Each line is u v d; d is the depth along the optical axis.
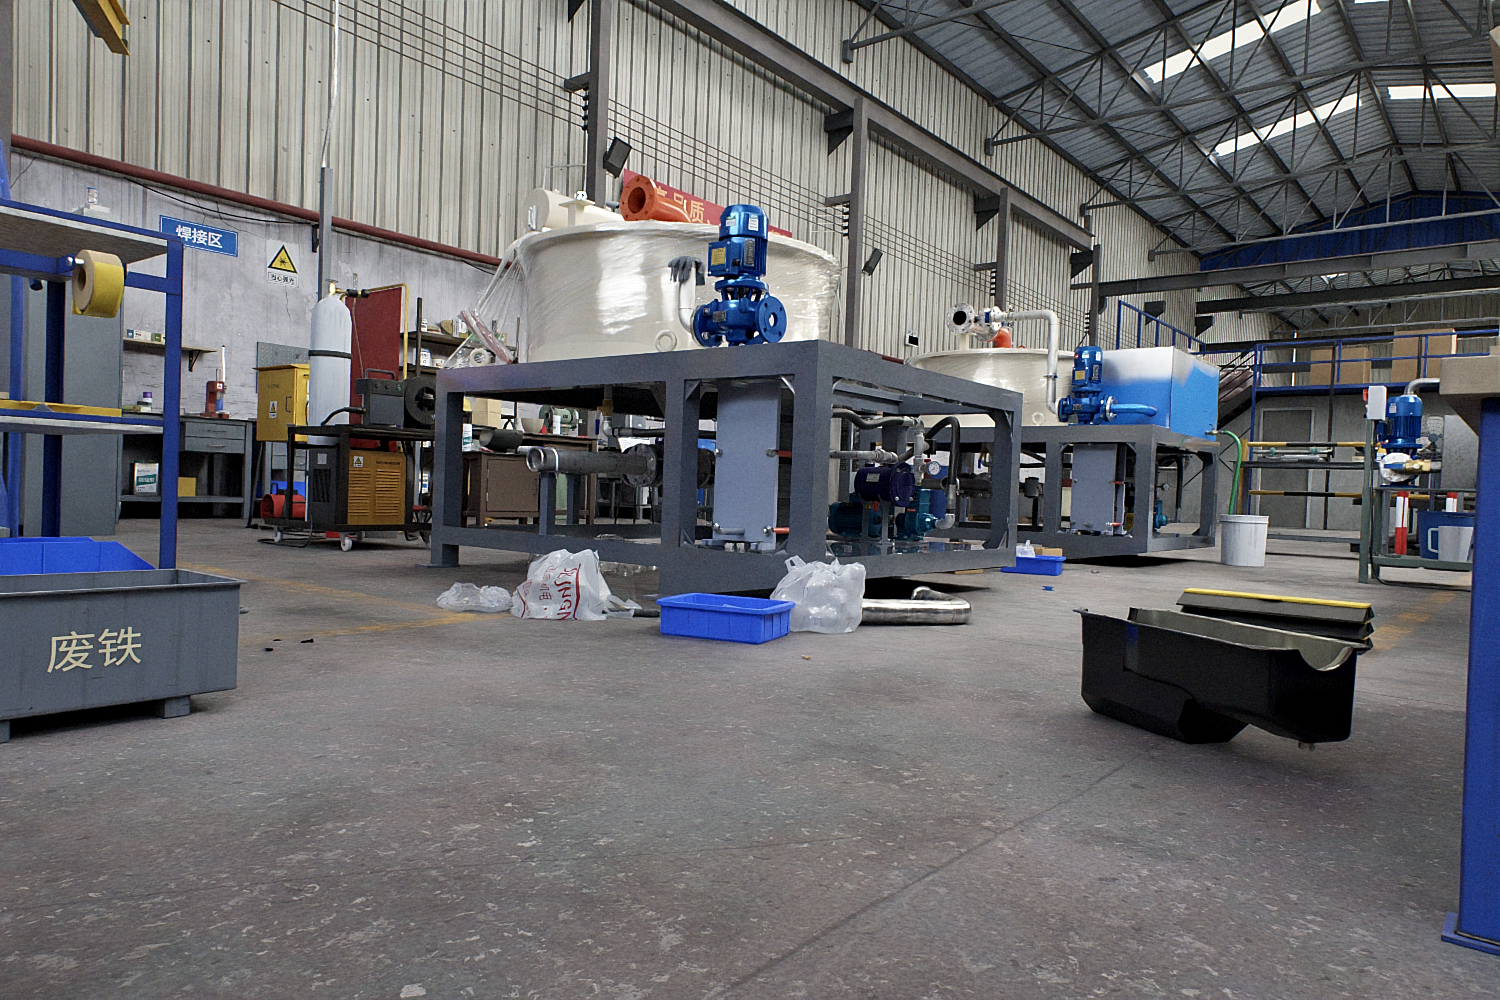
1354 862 1.158
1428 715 2.019
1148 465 6.085
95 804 1.197
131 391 8.062
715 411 5.424
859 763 1.484
